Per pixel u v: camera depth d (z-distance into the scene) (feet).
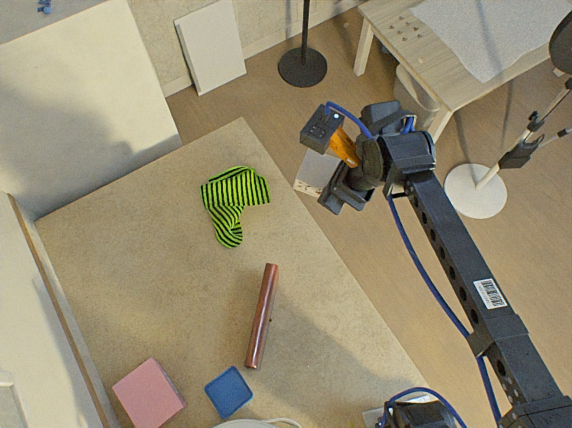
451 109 5.401
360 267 5.937
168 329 3.138
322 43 7.405
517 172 6.456
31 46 2.444
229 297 3.220
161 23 5.869
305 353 3.067
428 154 1.888
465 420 5.224
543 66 7.177
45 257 3.285
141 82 3.077
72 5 2.454
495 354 1.408
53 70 2.636
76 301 3.219
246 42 7.010
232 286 3.250
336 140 2.338
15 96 2.642
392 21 5.931
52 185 3.447
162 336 3.120
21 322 2.382
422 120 6.811
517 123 6.773
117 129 3.327
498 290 1.504
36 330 2.502
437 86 5.522
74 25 2.477
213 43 6.462
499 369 1.433
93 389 2.787
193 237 3.398
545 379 1.310
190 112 6.906
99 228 3.433
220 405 2.938
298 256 3.333
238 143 3.712
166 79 6.733
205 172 3.611
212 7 6.048
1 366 1.976
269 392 2.974
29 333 2.401
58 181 3.446
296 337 3.108
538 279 5.855
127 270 3.304
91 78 2.827
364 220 6.193
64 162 3.311
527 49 5.706
